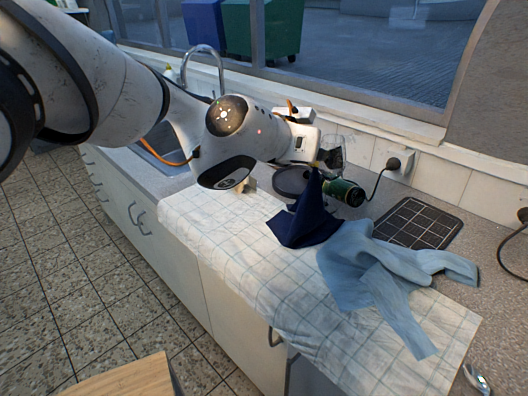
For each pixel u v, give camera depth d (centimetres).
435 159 89.9
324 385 66.3
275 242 80.9
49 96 25.5
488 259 73.6
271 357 94.2
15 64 21.1
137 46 220.5
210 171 50.7
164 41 190.0
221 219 89.3
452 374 52.9
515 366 55.0
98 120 29.5
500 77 71.3
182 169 113.2
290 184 100.3
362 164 110.1
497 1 73.5
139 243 172.4
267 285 69.6
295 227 77.6
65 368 143.4
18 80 21.2
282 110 63.1
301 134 54.7
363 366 54.1
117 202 170.5
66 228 227.0
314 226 81.0
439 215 87.2
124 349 150.1
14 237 220.4
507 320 61.1
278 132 51.8
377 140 101.7
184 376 139.1
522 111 71.2
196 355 147.3
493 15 68.7
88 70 27.0
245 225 86.8
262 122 47.1
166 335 156.2
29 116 20.9
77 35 26.3
